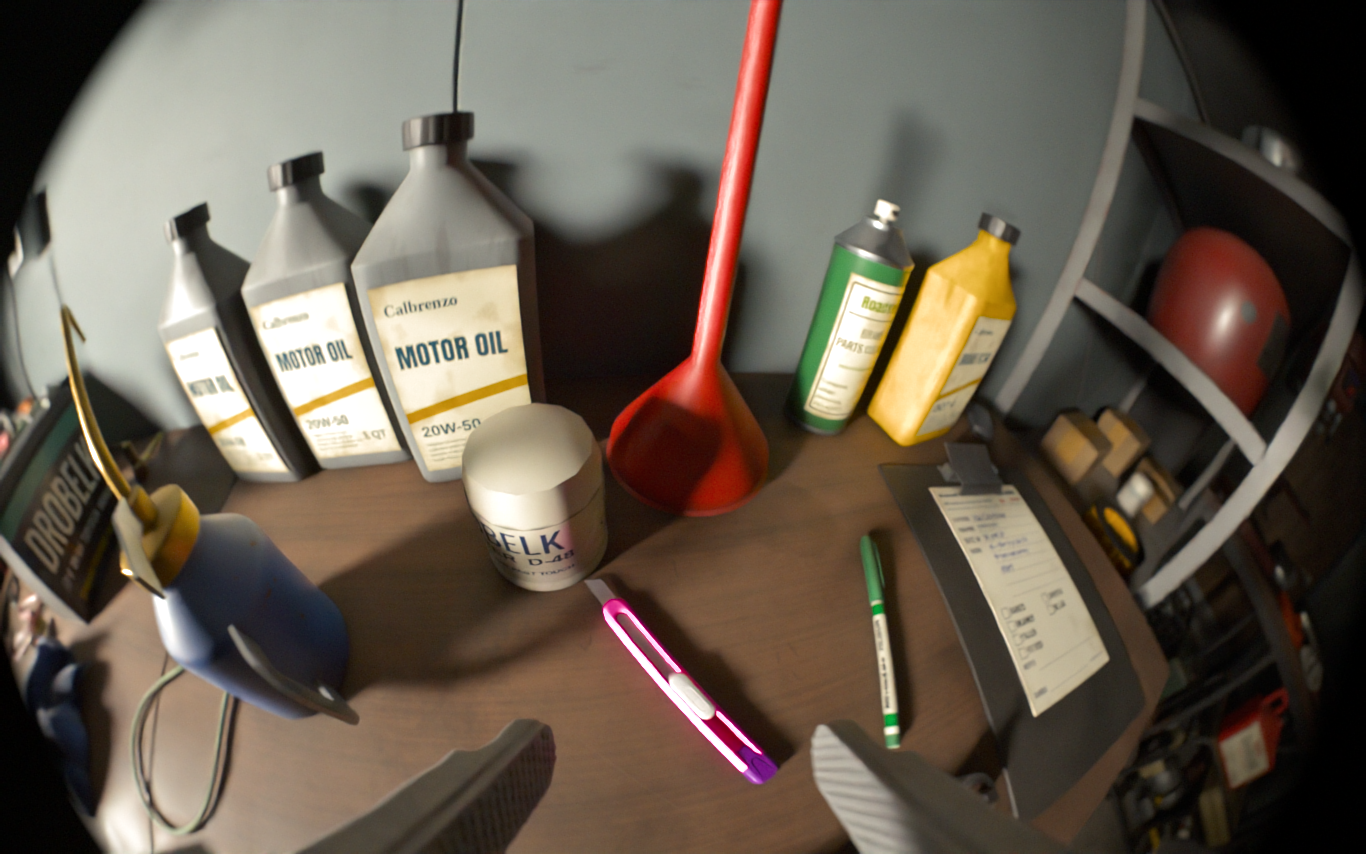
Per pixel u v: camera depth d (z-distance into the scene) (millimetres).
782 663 196
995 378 539
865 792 63
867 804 59
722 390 255
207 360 133
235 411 166
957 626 213
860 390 323
